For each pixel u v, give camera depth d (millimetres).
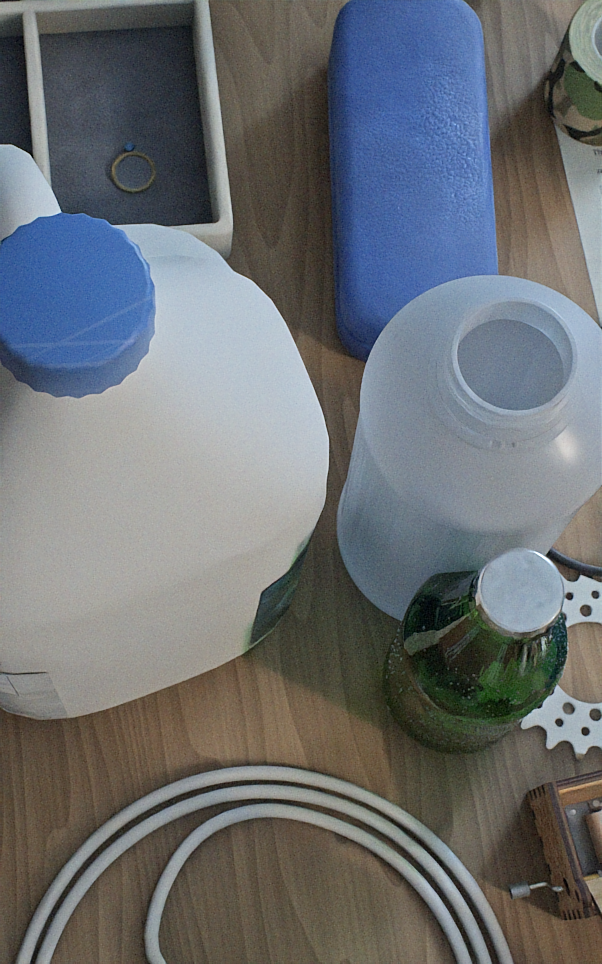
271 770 661
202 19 724
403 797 667
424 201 688
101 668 574
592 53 711
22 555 458
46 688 583
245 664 678
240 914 650
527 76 764
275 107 750
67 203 725
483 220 688
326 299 726
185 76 746
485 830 665
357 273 677
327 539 695
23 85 739
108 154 733
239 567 506
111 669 583
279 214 736
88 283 409
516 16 772
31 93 716
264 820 661
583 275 737
